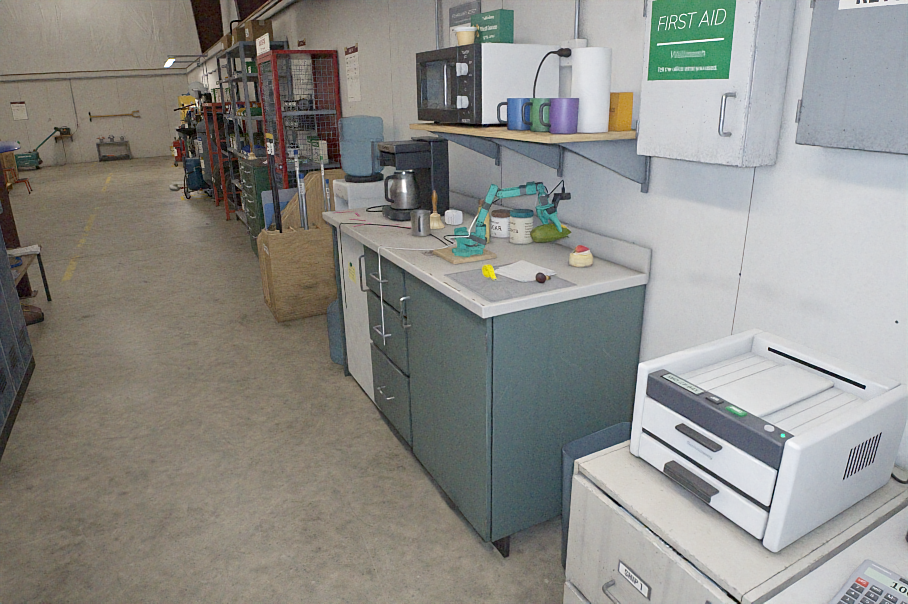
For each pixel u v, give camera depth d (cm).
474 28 209.3
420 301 202.6
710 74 136.5
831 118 117.3
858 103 111.9
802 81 130.7
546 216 194.7
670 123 150.0
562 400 184.4
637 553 113.9
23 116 1498.4
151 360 347.2
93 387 314.7
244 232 676.9
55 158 1562.2
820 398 116.8
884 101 107.5
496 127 196.8
